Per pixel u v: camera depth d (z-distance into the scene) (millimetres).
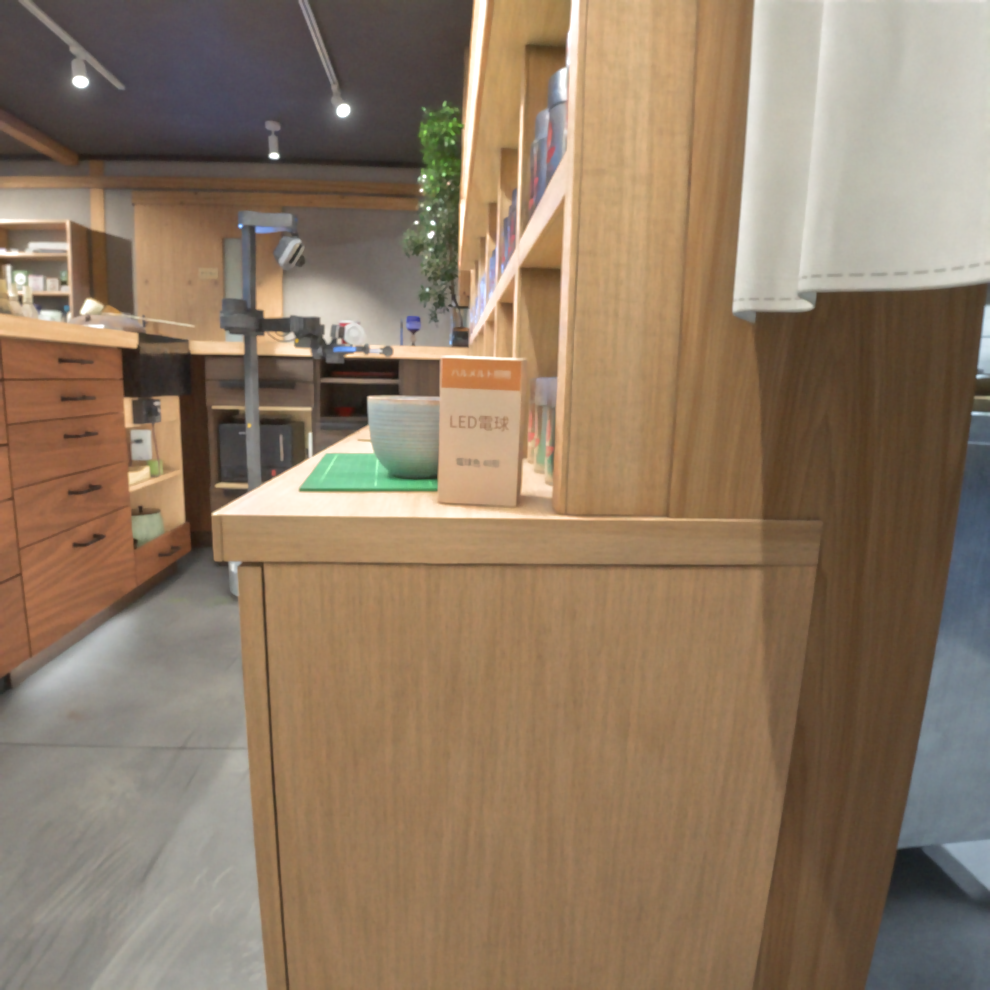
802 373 463
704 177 434
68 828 1087
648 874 525
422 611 470
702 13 415
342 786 489
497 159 1144
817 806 529
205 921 913
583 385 460
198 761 1316
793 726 511
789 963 558
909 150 269
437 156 2585
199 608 2201
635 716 498
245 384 2344
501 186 1095
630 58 423
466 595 470
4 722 1413
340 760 485
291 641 466
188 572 2599
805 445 473
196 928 899
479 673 482
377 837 499
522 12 670
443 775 494
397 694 479
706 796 516
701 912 537
